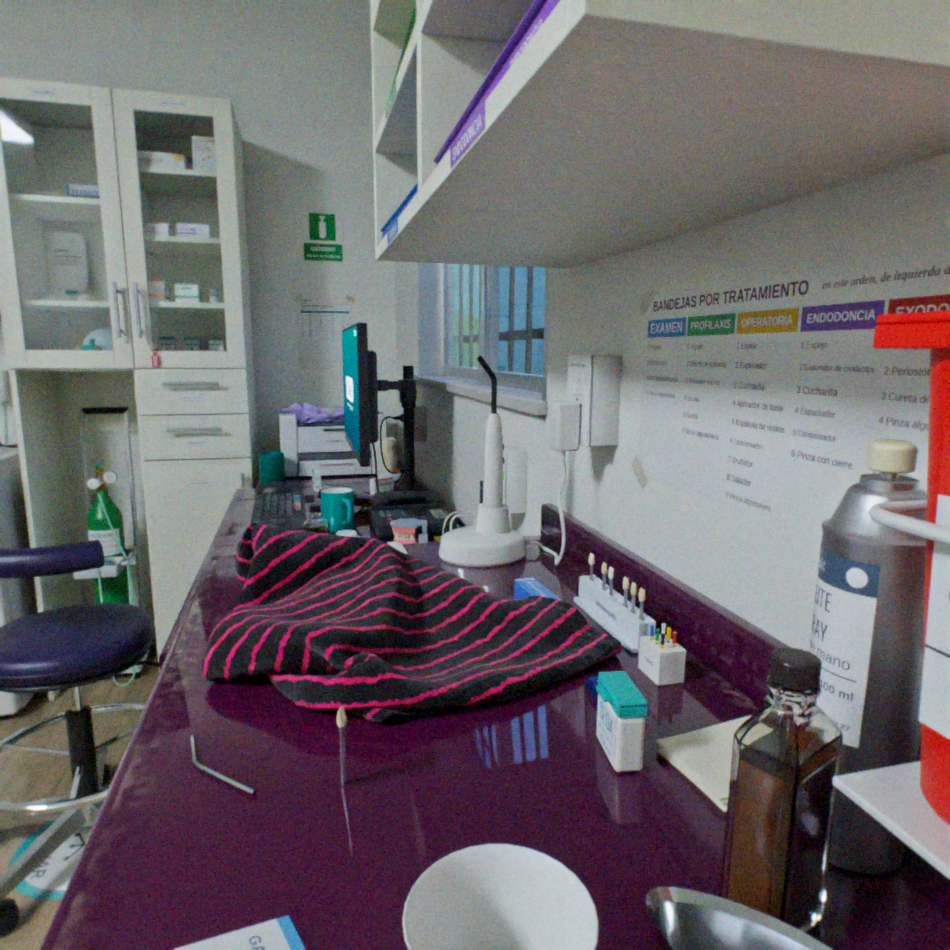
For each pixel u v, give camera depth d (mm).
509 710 531
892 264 449
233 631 575
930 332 240
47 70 2297
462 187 502
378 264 2685
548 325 1071
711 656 610
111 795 427
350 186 2607
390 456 2275
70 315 2426
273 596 677
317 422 2318
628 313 811
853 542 342
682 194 519
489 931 276
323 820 405
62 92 1972
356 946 319
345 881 358
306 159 2550
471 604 667
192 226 2176
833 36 271
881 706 346
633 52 275
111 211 2057
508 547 895
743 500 611
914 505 278
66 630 1497
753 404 592
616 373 833
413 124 765
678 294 701
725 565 642
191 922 332
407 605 651
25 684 1368
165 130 2343
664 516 748
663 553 753
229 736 492
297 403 2702
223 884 356
